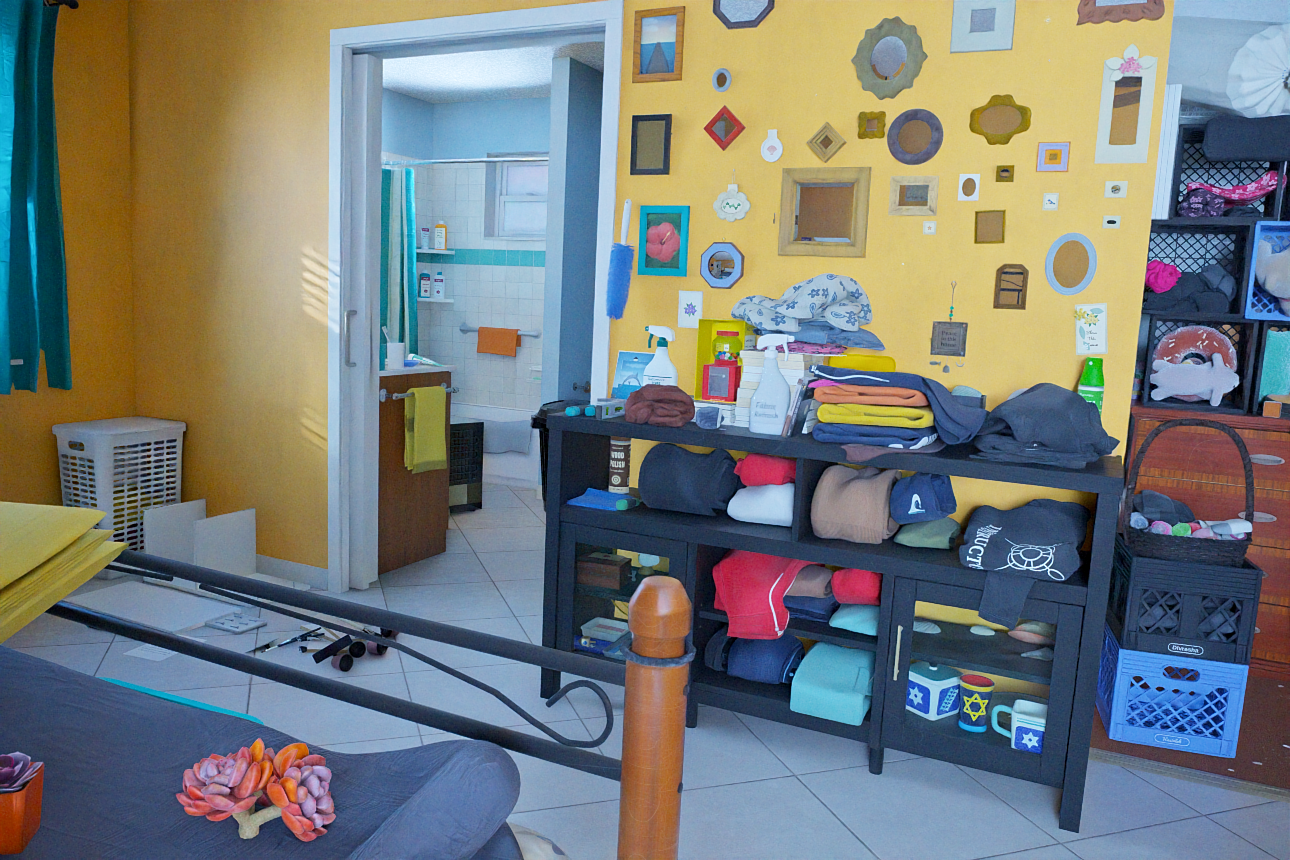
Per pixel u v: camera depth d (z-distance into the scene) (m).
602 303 3.132
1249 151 3.167
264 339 3.823
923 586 2.363
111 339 4.068
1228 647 2.642
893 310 2.744
